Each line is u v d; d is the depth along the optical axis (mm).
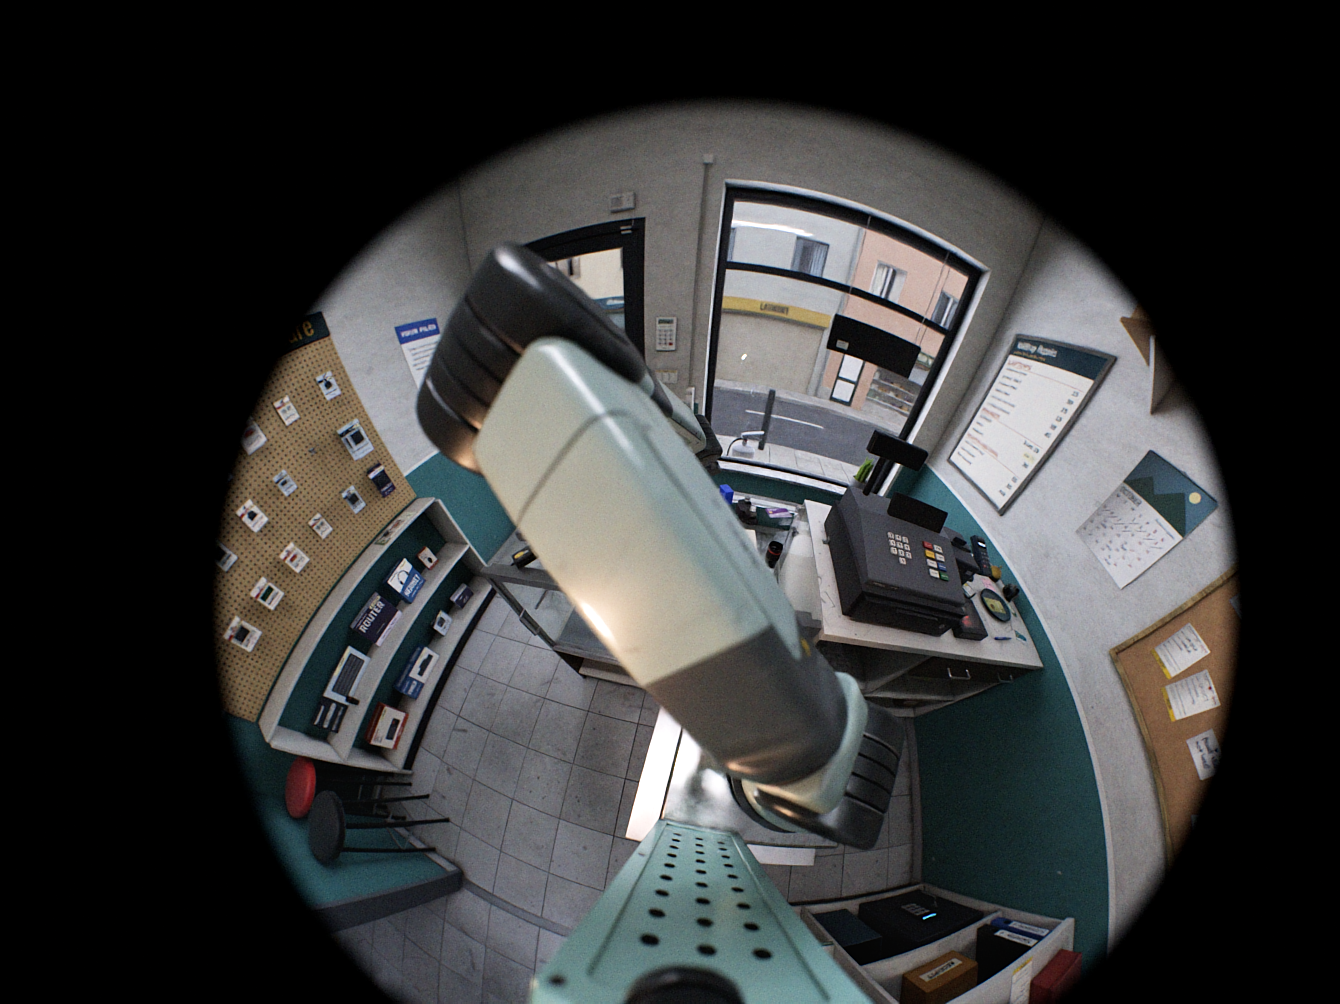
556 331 53
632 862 126
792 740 110
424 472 898
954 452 1145
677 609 90
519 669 1306
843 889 840
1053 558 595
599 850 869
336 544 470
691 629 93
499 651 1342
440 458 975
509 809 874
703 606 88
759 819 255
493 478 78
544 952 490
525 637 1428
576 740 1154
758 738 114
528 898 641
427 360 590
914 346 882
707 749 126
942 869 714
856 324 882
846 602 597
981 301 501
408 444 728
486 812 828
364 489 554
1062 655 532
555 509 80
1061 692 508
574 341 59
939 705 1138
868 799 143
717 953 57
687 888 112
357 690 586
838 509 711
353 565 583
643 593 90
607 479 73
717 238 577
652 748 518
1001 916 325
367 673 649
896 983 266
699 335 1039
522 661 1338
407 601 904
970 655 592
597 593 94
